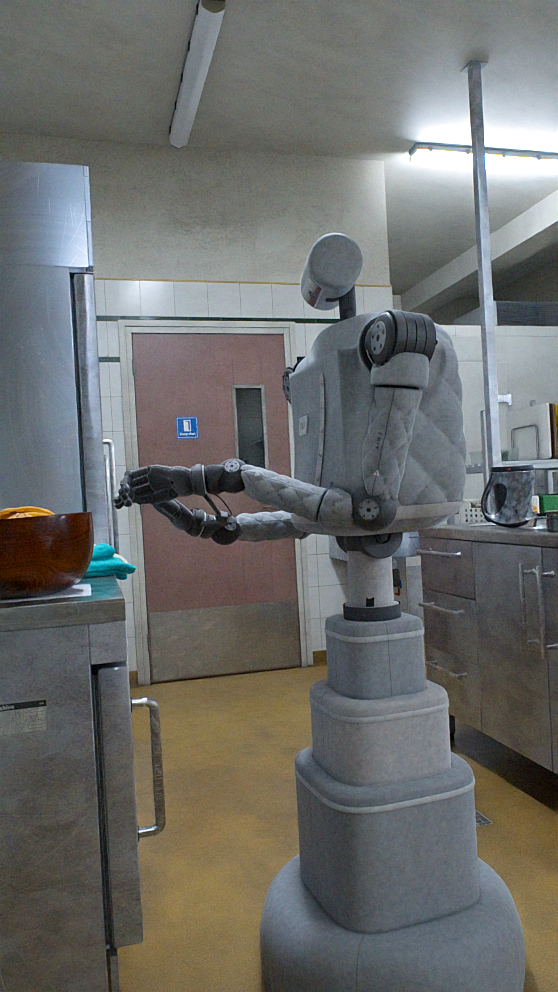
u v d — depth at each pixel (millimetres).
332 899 1496
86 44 3358
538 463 3903
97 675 1298
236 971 1634
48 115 3944
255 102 3925
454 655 2868
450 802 1499
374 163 4683
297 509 1447
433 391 1463
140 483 1531
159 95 3808
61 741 1267
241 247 4450
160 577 4300
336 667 1601
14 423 1972
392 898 1453
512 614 2445
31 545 1298
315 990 1410
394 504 1406
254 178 4475
